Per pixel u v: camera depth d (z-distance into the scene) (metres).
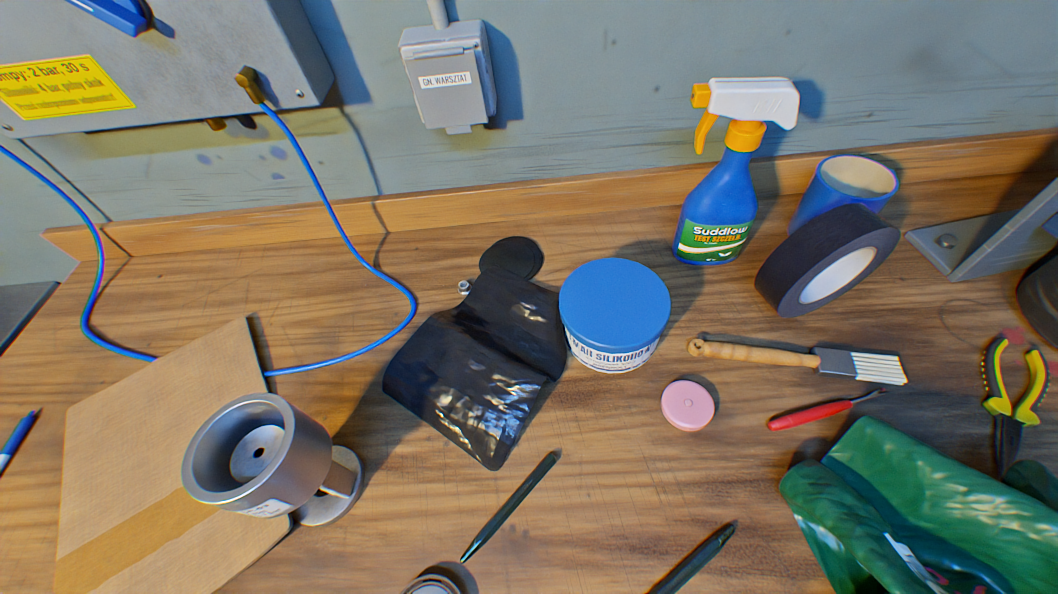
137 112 0.418
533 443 0.416
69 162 0.528
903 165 0.561
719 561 0.344
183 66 0.385
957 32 0.445
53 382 0.515
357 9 0.407
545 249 0.574
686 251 0.515
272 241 0.628
